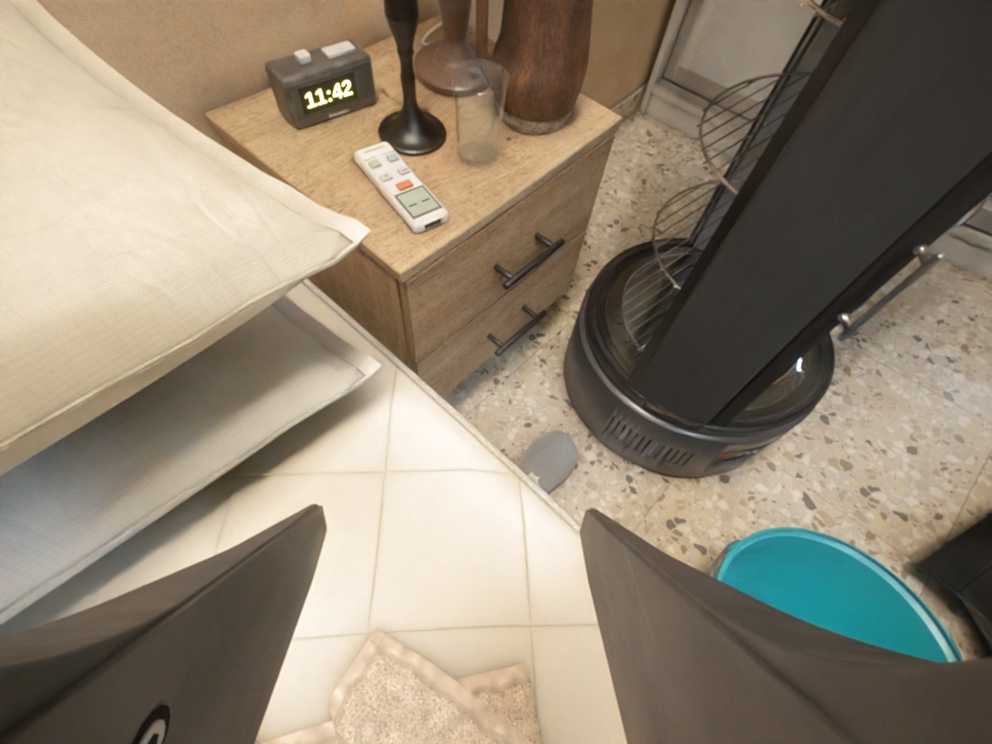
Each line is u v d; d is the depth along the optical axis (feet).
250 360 1.274
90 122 1.002
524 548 1.376
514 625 1.283
